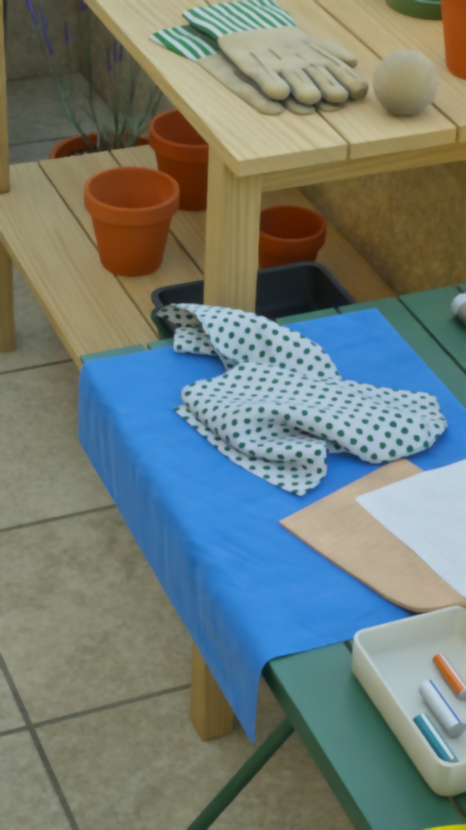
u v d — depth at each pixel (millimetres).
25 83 3912
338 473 1573
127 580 2556
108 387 1665
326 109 1877
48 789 2223
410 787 1271
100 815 2191
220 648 1450
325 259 2729
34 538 2626
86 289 2629
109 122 3770
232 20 2008
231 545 1484
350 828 2190
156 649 2440
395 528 1506
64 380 2968
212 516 1515
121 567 2579
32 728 2308
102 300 2605
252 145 1806
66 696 2359
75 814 2191
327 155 1817
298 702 1337
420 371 1711
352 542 1489
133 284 2646
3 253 2922
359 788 1268
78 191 2878
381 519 1515
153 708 2346
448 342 1758
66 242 2740
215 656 1466
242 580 1447
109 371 1688
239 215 1875
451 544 1489
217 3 2110
